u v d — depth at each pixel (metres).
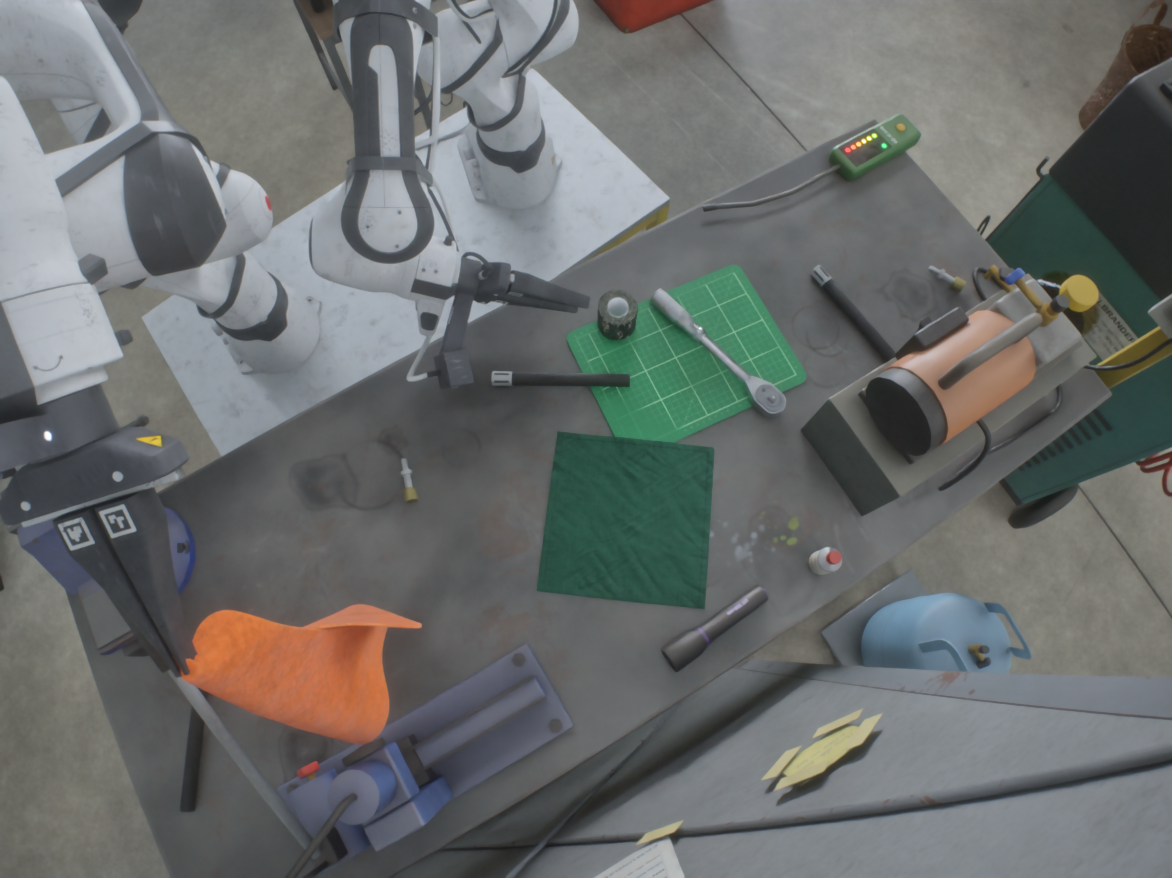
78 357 0.333
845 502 0.927
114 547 0.368
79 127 0.691
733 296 1.027
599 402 0.971
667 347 0.999
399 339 1.165
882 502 0.846
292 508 0.923
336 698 0.588
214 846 0.780
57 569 0.765
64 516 0.365
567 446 0.951
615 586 0.889
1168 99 0.901
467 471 0.941
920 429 0.718
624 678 0.852
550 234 1.234
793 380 0.982
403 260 0.745
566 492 0.930
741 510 0.923
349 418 0.966
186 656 0.401
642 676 0.853
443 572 0.896
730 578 0.894
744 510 0.923
